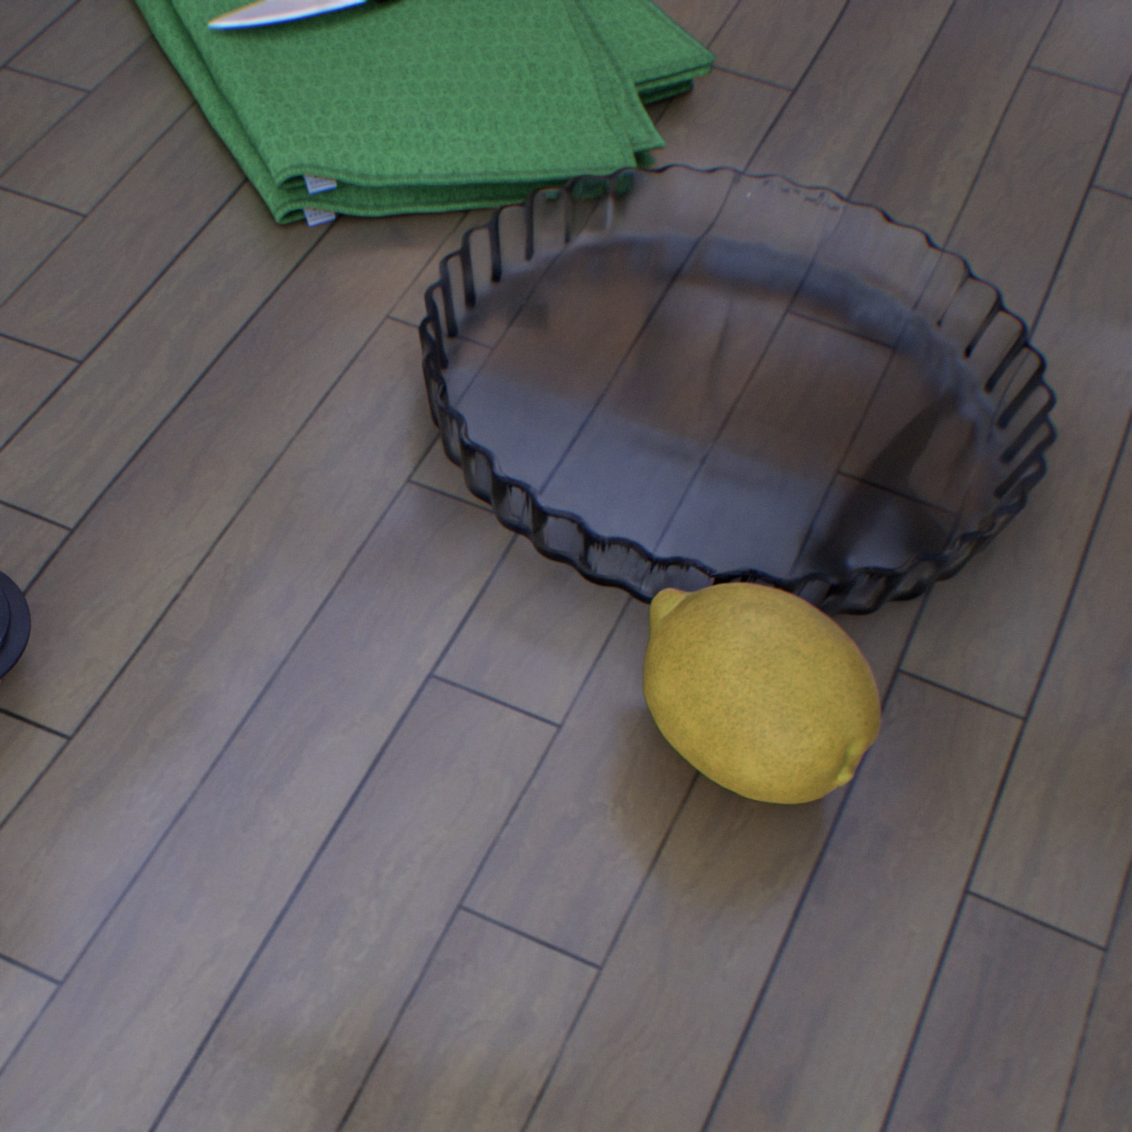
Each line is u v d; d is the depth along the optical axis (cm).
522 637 70.6
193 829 65.2
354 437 76.8
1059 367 80.4
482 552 73.1
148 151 88.4
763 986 61.8
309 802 66.0
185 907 63.4
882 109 91.7
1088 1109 59.3
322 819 65.5
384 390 78.5
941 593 72.3
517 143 85.5
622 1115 59.0
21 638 66.3
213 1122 58.8
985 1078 59.9
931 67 94.1
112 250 83.9
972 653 70.5
